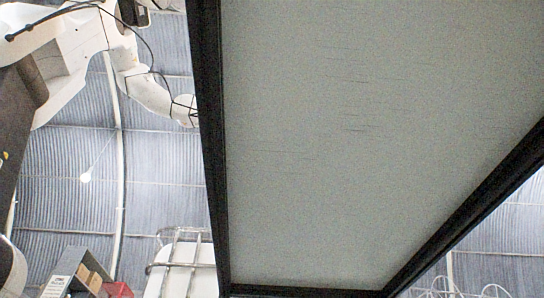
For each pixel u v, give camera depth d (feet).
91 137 19.877
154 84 3.238
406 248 2.983
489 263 20.700
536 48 1.469
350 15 1.390
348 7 1.365
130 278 19.798
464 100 1.705
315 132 1.917
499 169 2.057
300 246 3.007
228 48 1.528
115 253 19.647
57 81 2.258
